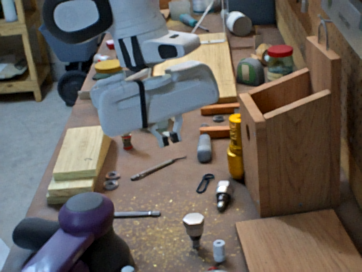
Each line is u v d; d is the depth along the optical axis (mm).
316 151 1131
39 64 4642
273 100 1212
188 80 1026
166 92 1018
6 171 3465
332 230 1085
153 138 1537
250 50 2086
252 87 1781
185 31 2366
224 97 1689
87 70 4607
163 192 1295
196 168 1376
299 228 1100
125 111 1000
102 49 2257
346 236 1065
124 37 963
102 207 1010
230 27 2238
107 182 1343
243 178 1306
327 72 1088
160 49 955
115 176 1364
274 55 1684
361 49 918
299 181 1152
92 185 1284
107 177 1362
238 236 1105
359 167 1127
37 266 922
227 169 1358
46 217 1250
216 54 2021
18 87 4334
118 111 996
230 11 2323
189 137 1522
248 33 2265
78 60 4199
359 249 1061
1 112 4279
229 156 1296
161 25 974
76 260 953
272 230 1102
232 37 2239
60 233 996
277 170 1136
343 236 1066
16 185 3306
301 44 1714
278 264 1014
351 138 1169
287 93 1209
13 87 4334
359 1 1015
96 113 1717
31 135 3879
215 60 1967
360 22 937
